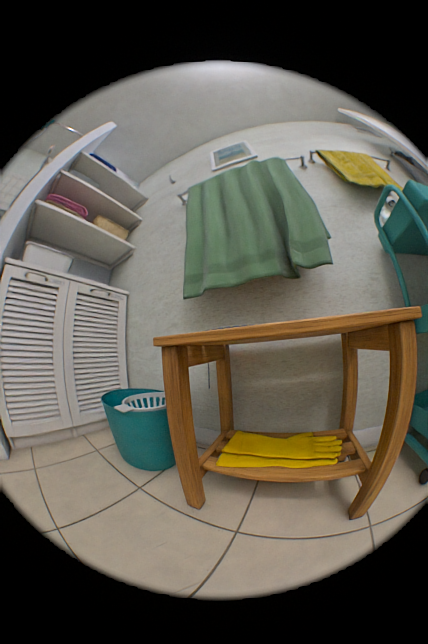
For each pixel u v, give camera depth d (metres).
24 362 0.283
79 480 0.198
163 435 0.388
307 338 0.444
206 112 0.429
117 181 0.684
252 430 0.488
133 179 1.104
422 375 0.214
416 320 0.200
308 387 0.427
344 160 0.265
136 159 0.843
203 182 0.582
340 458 0.283
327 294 0.422
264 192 0.470
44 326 0.389
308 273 0.452
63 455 0.269
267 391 0.483
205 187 0.561
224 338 0.213
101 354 0.658
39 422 0.276
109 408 0.373
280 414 0.455
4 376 0.180
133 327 0.810
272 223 0.436
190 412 0.272
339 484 0.196
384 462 0.090
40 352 0.365
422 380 0.211
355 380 0.310
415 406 0.166
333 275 0.413
